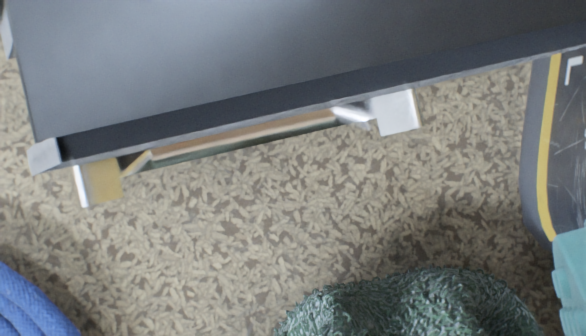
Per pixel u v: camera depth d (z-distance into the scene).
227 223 0.372
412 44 0.232
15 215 0.357
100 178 0.341
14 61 0.358
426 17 0.233
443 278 0.357
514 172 0.395
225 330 0.371
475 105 0.392
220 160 0.372
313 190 0.378
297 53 0.226
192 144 0.355
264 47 0.225
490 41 0.243
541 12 0.238
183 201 0.369
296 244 0.377
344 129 0.381
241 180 0.373
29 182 0.358
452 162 0.390
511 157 0.394
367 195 0.383
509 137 0.394
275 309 0.374
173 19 0.221
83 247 0.361
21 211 0.357
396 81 0.238
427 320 0.344
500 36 0.236
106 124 0.218
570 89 0.362
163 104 0.220
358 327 0.336
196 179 0.370
